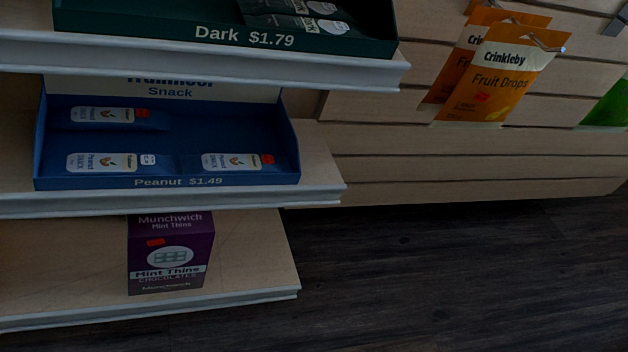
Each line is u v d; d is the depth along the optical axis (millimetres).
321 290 874
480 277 1001
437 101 617
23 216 465
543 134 859
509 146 862
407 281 942
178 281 654
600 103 655
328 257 933
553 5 640
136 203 503
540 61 555
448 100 571
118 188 483
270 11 417
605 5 646
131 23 348
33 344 682
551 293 1021
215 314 788
